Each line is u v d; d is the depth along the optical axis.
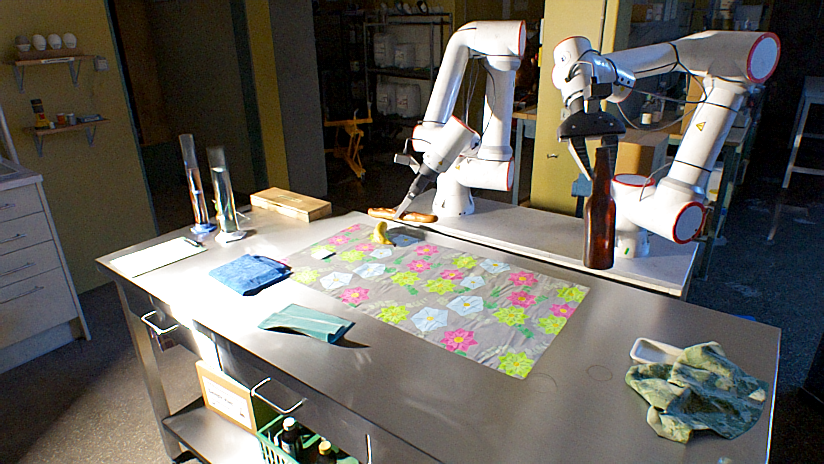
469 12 5.729
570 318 1.163
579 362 1.016
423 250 1.509
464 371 0.998
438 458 0.801
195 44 4.025
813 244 3.430
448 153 1.323
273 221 1.746
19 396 2.149
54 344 2.461
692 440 0.822
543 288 1.291
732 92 1.183
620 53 1.206
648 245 1.433
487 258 1.454
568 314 1.178
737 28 4.086
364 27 5.797
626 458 0.792
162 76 4.487
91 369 2.319
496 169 1.623
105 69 2.780
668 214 1.248
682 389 0.885
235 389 1.610
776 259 3.233
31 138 2.598
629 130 2.381
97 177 2.912
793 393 2.090
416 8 5.660
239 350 1.094
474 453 0.809
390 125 6.569
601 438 0.832
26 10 2.454
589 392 0.935
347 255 1.487
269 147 3.881
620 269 1.354
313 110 4.200
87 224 2.924
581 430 0.849
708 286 2.934
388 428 0.862
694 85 2.727
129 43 4.232
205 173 4.581
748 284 2.944
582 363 1.013
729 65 1.171
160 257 1.488
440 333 1.117
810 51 7.118
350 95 6.739
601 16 2.539
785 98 7.507
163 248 1.547
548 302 1.228
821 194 4.368
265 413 1.648
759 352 1.030
